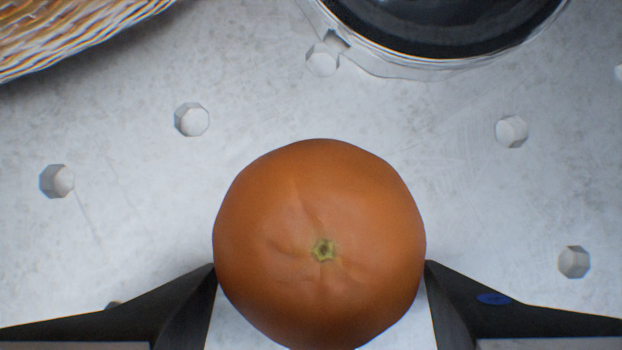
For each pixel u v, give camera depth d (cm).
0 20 11.3
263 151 18.8
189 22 19.0
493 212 19.1
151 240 18.5
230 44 19.0
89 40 15.1
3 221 18.3
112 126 18.6
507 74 19.4
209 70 18.9
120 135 18.6
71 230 18.4
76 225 18.4
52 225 18.3
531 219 19.1
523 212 19.1
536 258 19.0
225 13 19.1
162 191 18.6
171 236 18.5
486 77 19.4
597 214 19.2
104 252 18.4
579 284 19.1
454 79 19.3
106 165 18.5
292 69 19.0
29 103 18.5
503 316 11.6
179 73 18.8
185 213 18.6
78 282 18.3
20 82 18.6
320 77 19.1
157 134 18.7
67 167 18.5
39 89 18.6
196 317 14.3
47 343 10.8
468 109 19.3
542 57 19.5
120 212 18.5
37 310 18.1
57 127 18.5
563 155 19.3
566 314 11.6
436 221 19.0
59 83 18.6
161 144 18.7
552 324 11.1
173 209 18.6
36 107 18.5
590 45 19.6
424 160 19.1
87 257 18.3
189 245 18.5
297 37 19.1
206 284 15.4
